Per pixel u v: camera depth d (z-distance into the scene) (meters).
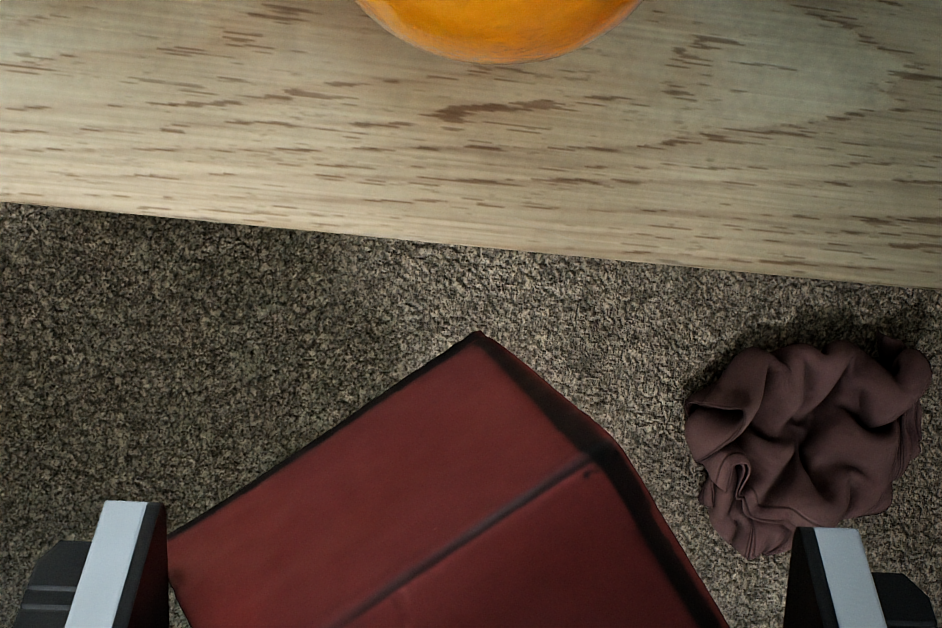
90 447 1.197
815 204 0.574
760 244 0.573
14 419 1.179
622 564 0.245
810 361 1.277
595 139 0.551
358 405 1.238
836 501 1.301
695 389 1.301
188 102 0.517
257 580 0.261
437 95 0.535
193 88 0.516
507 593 0.243
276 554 0.264
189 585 0.270
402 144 0.535
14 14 0.499
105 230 1.167
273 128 0.524
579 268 1.257
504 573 0.242
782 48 0.560
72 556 0.259
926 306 1.334
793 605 0.258
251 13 0.516
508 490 0.243
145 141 0.516
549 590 0.244
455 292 1.238
